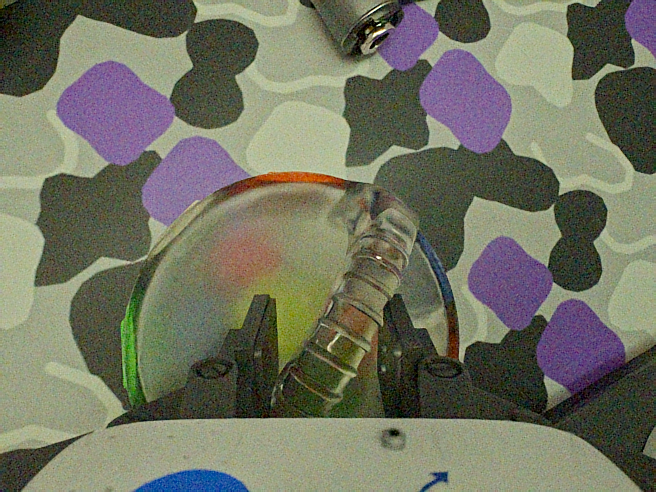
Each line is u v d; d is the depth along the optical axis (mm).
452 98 333
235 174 293
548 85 353
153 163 283
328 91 313
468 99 336
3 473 93
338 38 298
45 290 261
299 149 304
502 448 76
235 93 299
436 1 341
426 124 326
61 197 269
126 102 284
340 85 316
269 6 312
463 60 339
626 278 345
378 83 322
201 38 299
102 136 278
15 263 260
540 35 357
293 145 303
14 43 275
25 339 256
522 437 80
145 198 279
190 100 293
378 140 317
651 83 374
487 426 83
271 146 300
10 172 265
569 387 324
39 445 251
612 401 277
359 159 312
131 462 74
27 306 258
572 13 366
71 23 283
